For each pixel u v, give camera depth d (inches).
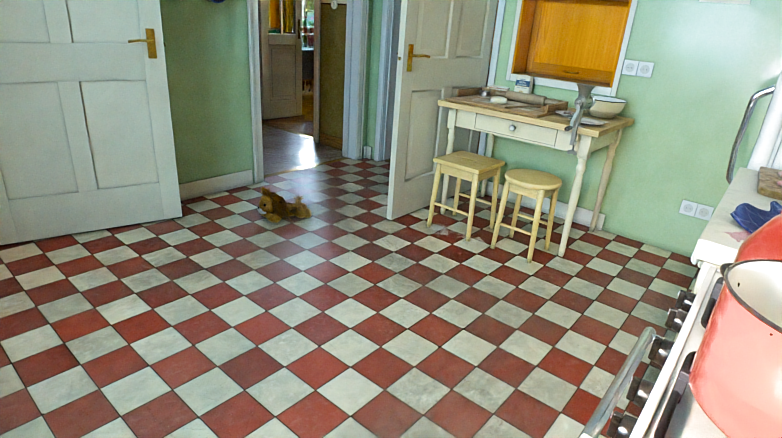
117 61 93.62
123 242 99.08
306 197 131.56
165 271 89.56
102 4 89.12
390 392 64.65
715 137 103.18
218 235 105.55
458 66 122.04
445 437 58.13
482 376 68.96
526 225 124.26
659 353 27.21
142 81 97.99
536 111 106.31
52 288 81.25
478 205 135.63
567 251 111.13
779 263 19.54
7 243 93.76
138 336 71.36
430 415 61.30
